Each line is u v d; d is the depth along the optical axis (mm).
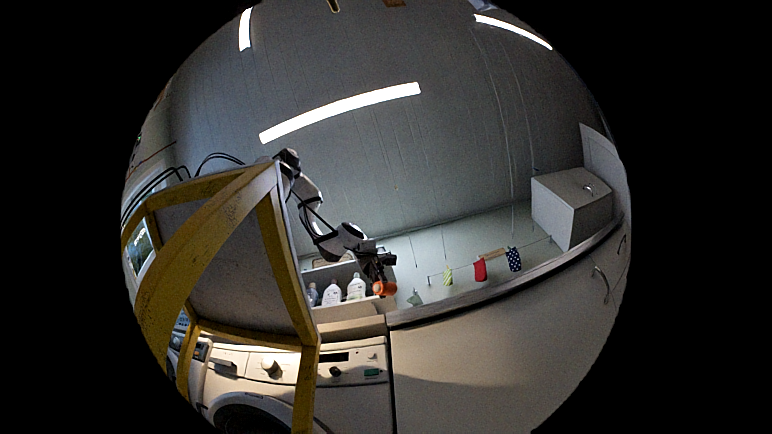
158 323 66
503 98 1489
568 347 284
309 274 1482
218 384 419
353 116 1602
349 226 963
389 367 453
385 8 1097
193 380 383
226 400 329
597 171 1203
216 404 300
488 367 360
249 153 1682
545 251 1304
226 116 1495
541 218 1485
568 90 1264
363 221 2008
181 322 759
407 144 1712
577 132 1520
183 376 254
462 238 1738
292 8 987
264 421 361
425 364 421
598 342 200
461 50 1302
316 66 1384
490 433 210
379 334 548
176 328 636
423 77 1452
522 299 467
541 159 1730
